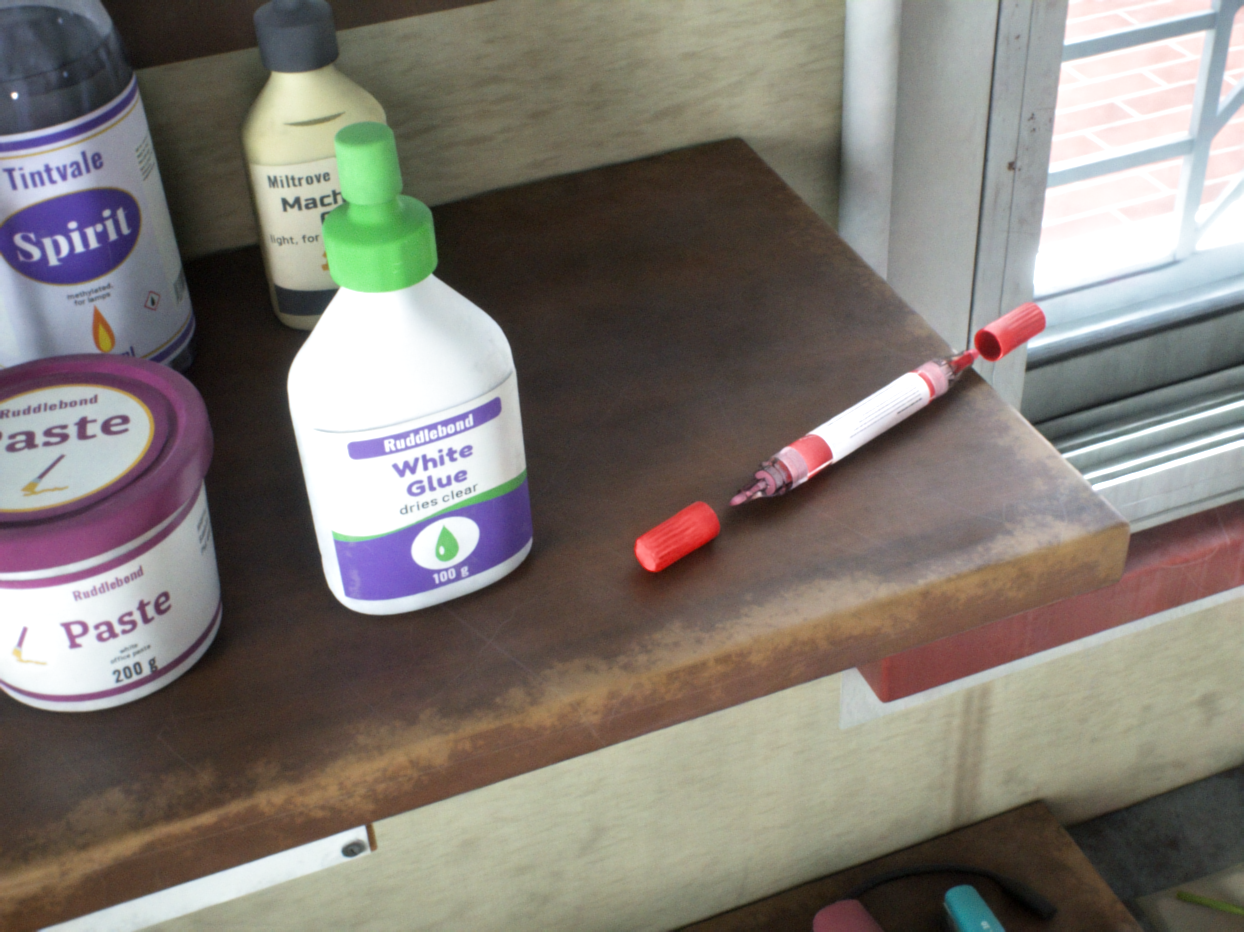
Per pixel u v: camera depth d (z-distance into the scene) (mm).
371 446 399
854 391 506
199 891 705
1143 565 850
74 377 421
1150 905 965
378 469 404
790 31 628
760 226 586
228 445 498
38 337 488
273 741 402
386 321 389
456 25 577
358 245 376
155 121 557
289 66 493
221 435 502
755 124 646
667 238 583
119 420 405
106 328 491
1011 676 908
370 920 826
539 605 436
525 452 489
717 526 448
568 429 497
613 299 553
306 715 409
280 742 402
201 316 556
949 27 650
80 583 384
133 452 394
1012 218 717
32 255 471
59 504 380
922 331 530
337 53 502
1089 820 1020
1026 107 685
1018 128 690
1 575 379
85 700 409
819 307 543
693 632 426
